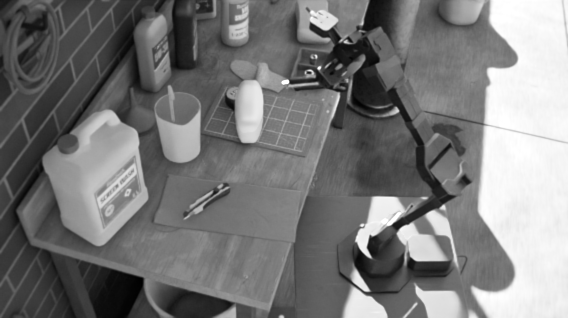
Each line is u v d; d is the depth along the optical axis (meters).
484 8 3.859
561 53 3.588
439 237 1.667
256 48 2.029
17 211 1.412
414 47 3.528
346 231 1.733
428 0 3.877
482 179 2.867
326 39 2.046
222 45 2.031
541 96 3.303
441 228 1.757
